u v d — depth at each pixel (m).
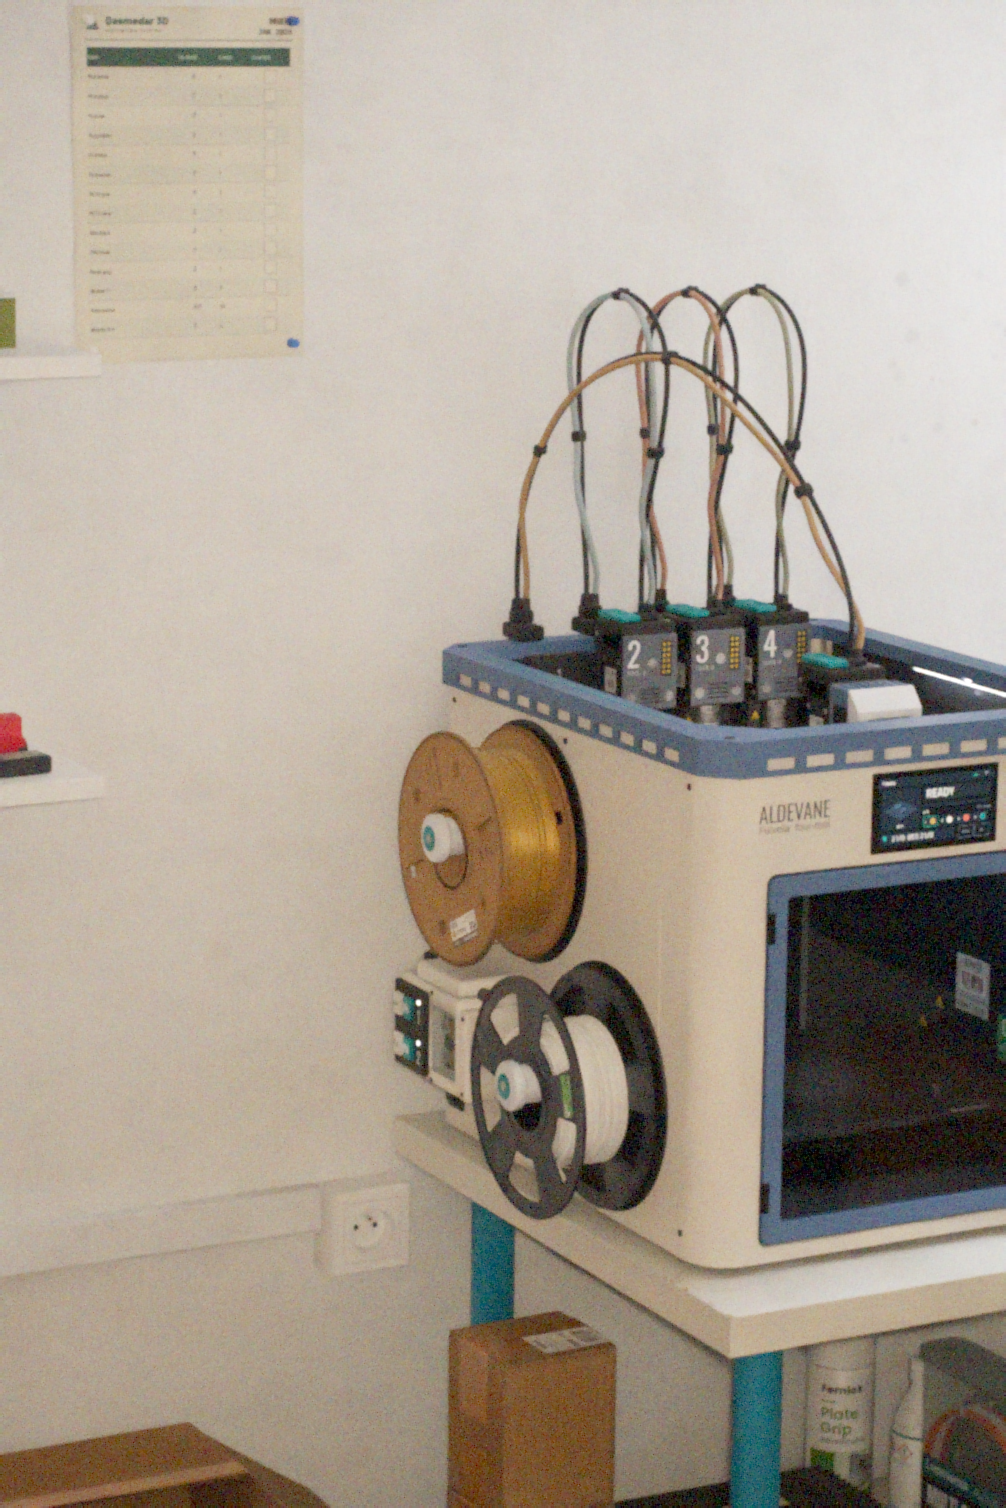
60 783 3.100
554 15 3.405
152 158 3.254
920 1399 3.566
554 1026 3.156
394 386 3.397
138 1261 3.435
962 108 3.618
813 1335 3.033
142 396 3.289
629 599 3.546
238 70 3.276
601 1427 3.358
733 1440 3.103
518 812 3.189
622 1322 3.685
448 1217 3.575
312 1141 3.495
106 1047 3.383
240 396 3.331
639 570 3.429
